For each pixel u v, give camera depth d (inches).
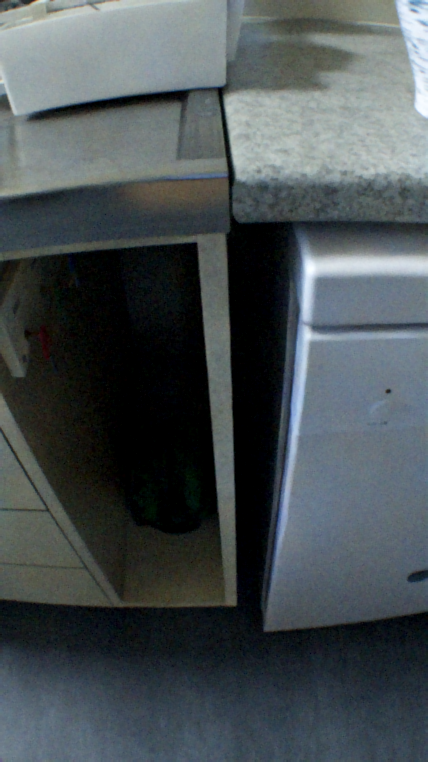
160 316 43.37
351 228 12.75
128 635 36.80
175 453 37.50
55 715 32.02
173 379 46.91
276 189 10.84
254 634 36.43
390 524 21.59
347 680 33.09
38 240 11.66
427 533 22.69
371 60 18.29
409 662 33.36
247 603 38.26
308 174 10.67
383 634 35.31
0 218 11.14
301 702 32.29
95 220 11.35
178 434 38.62
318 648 35.18
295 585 26.83
